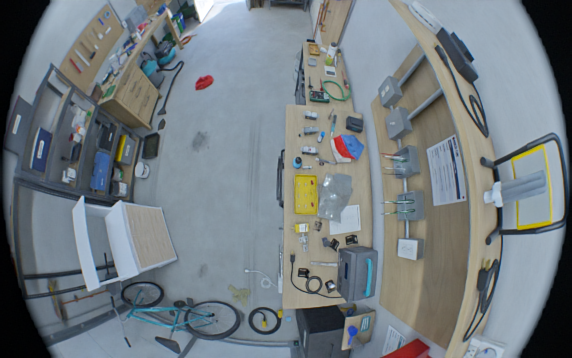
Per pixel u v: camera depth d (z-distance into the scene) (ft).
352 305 3.183
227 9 8.279
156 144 5.726
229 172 5.899
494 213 0.453
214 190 5.731
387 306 1.899
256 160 6.051
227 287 5.051
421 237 1.541
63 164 1.870
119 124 4.134
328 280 2.637
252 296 5.052
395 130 1.961
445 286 0.965
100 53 2.529
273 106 6.556
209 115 6.322
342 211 2.902
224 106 6.441
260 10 8.273
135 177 5.547
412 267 1.597
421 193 1.601
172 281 4.856
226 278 5.122
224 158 5.991
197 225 5.427
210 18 7.983
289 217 2.831
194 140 6.064
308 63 3.911
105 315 2.280
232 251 5.347
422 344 0.929
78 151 2.210
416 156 1.698
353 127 3.111
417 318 1.205
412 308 1.363
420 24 0.781
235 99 6.537
